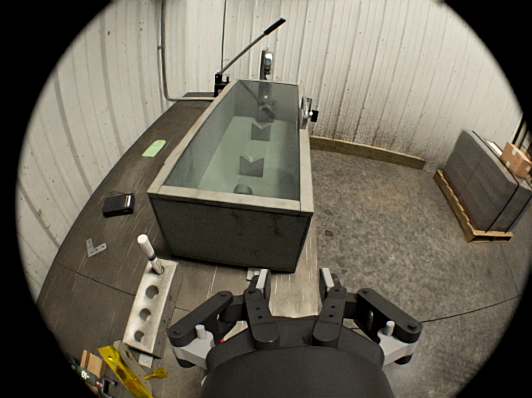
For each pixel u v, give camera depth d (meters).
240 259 0.476
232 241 0.434
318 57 1.830
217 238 0.431
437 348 1.059
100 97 0.564
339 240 1.672
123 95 0.693
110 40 0.490
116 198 0.563
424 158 2.448
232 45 1.785
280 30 1.669
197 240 0.442
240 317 0.146
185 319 0.115
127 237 0.505
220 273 0.479
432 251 1.655
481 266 1.546
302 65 1.904
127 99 0.733
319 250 1.596
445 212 2.031
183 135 0.860
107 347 0.217
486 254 1.652
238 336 0.104
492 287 1.369
